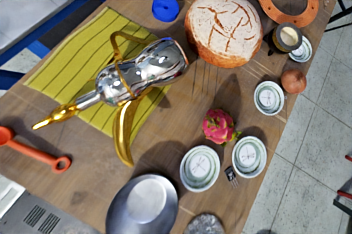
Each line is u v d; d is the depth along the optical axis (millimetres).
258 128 531
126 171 423
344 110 1615
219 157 483
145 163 437
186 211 433
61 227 621
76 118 424
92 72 456
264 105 545
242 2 526
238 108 531
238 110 529
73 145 410
